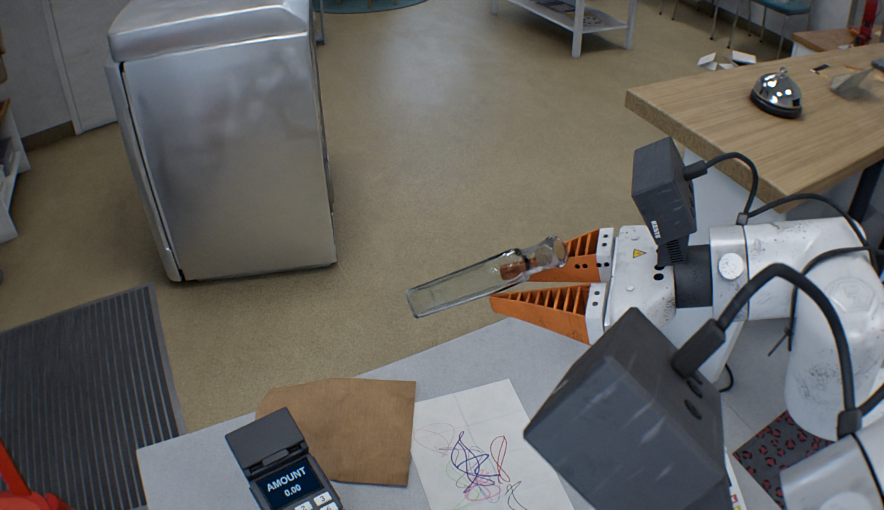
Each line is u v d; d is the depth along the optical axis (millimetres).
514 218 2414
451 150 2833
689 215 389
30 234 2385
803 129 732
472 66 3629
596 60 3737
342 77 3535
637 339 166
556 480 733
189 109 1707
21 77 2781
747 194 685
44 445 1525
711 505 148
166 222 1928
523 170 2691
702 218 772
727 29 4457
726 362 873
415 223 2398
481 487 730
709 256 430
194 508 694
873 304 309
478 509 705
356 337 1932
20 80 2786
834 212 1116
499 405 834
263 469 614
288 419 644
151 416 1654
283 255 2100
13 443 1513
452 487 731
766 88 756
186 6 1672
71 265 2213
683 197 387
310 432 780
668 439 134
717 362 812
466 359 903
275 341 1916
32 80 2828
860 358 306
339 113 3158
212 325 1968
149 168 1812
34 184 2731
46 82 2882
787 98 740
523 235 2329
